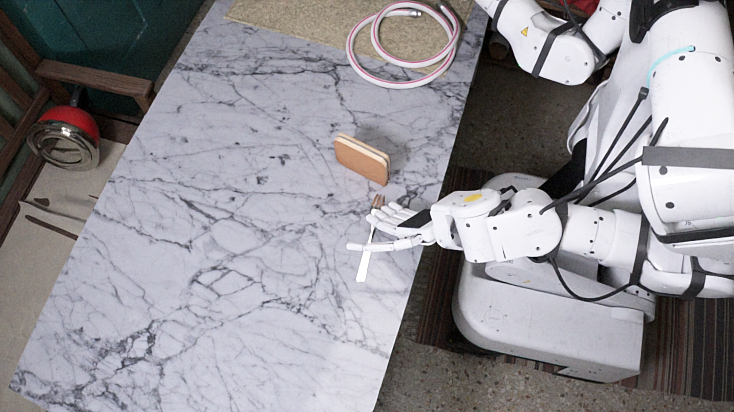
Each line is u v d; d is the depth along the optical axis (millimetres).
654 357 1637
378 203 1077
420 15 1299
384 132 1174
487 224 758
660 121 523
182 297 1025
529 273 1283
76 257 1066
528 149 1996
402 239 879
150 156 1167
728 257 565
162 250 1069
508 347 1371
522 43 936
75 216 1423
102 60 1816
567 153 1984
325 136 1174
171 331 996
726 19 521
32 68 1422
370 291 1021
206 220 1095
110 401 938
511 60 2108
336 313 1005
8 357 1258
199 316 1008
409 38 1284
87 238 1085
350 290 1023
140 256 1064
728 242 528
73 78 1405
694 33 505
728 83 477
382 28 1300
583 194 800
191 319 1006
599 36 838
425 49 1267
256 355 974
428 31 1292
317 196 1111
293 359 969
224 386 950
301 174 1135
